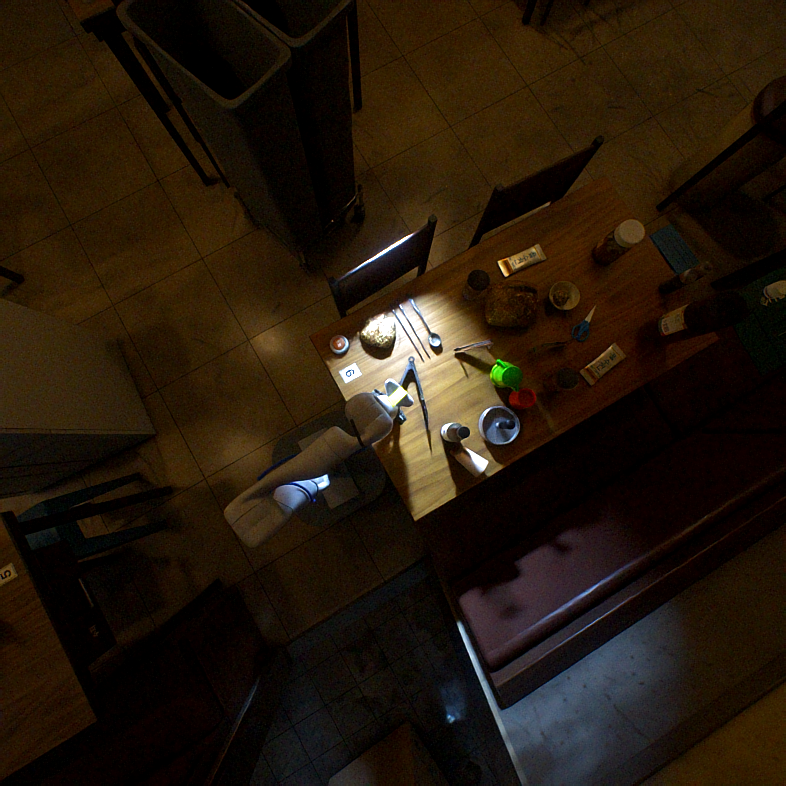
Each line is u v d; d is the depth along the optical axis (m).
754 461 0.805
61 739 0.800
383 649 1.502
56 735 0.801
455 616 1.011
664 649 0.597
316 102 1.002
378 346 0.893
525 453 0.884
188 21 0.943
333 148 1.196
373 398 0.555
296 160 1.099
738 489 0.749
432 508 0.866
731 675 0.509
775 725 0.438
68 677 0.815
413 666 1.496
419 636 1.509
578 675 0.638
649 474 1.002
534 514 1.131
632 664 0.603
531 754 0.557
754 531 0.693
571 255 0.943
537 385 0.903
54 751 1.040
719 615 0.599
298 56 0.869
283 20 1.064
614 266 0.941
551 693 0.634
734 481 0.779
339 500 1.266
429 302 0.924
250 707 1.158
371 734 1.465
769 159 1.410
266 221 1.459
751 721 0.453
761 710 0.458
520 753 0.568
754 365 1.194
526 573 0.884
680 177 1.684
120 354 1.610
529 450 0.885
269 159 1.013
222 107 0.811
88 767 1.036
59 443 1.177
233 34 0.918
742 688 0.486
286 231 1.362
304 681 1.484
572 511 1.046
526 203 0.945
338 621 1.510
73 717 0.805
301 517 1.267
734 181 1.535
